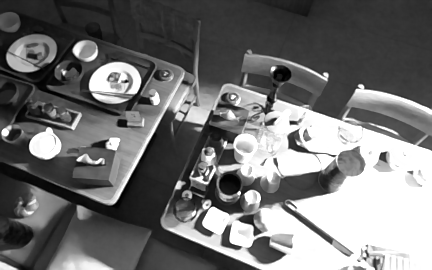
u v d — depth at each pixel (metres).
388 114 1.460
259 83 2.362
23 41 1.514
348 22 2.671
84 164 1.182
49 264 1.289
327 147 1.314
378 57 2.510
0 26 1.537
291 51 2.510
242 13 2.680
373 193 1.251
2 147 1.291
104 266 1.264
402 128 2.227
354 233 1.180
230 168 1.280
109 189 1.226
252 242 1.155
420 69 2.468
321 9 2.730
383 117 2.263
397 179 1.280
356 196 1.243
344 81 2.394
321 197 1.238
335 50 2.528
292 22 2.651
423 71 2.460
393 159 1.257
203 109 2.247
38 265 1.355
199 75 2.378
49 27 1.566
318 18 2.681
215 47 2.504
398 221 1.204
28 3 2.656
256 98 1.434
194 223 1.179
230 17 2.655
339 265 1.129
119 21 2.597
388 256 1.103
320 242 1.162
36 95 1.406
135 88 1.413
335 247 1.155
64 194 1.946
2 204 1.469
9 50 1.485
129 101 1.403
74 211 1.462
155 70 1.487
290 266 1.122
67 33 1.549
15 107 1.372
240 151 1.311
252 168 1.201
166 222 1.177
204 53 2.474
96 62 1.493
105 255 1.282
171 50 2.477
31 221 1.435
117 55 1.510
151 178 2.008
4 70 1.439
